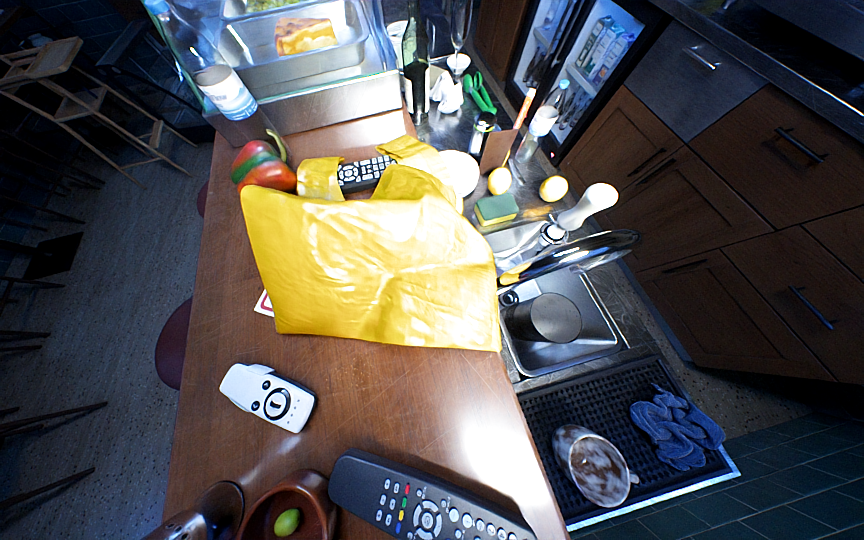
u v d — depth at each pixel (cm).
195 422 22.1
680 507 78.2
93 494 108.1
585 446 32.0
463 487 19.0
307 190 29.2
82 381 128.7
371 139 35.8
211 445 21.3
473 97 63.2
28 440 118.9
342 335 23.5
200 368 24.1
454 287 22.8
